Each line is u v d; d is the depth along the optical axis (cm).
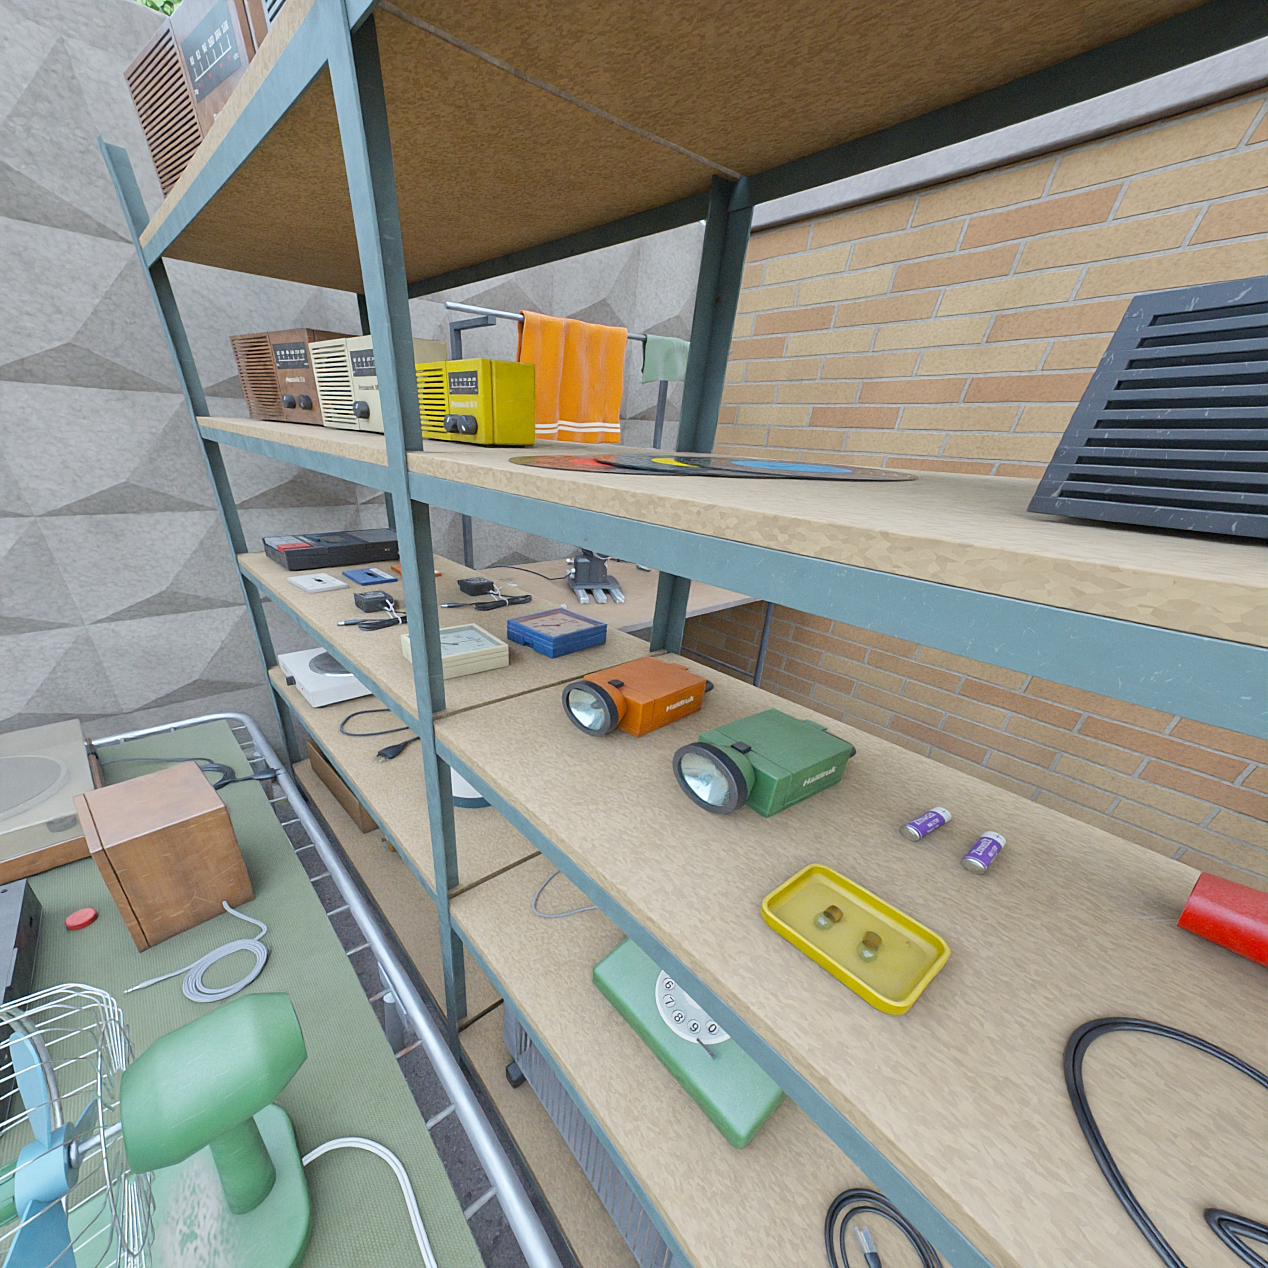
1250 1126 29.2
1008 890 41.4
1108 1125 28.5
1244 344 17.5
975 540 18.0
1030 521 22.4
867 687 181.2
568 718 61.7
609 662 76.6
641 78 41.0
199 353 119.7
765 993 33.1
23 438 110.5
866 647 177.6
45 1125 40.4
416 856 81.5
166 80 79.8
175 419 121.8
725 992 33.7
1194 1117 29.2
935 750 170.9
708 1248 46.4
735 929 37.0
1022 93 40.5
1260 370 17.4
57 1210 40.3
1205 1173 27.4
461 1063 97.5
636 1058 57.8
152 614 134.6
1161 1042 32.3
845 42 37.1
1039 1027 32.4
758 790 47.1
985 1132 27.8
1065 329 125.3
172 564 130.9
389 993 76.9
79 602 126.0
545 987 64.0
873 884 41.2
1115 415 19.9
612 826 45.6
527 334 132.2
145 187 107.1
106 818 75.4
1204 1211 26.1
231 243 87.5
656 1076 56.4
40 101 97.6
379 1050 68.6
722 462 44.8
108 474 117.6
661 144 49.7
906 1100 28.7
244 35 66.4
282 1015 47.5
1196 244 110.5
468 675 70.9
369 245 39.4
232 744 126.8
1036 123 119.8
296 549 110.8
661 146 50.0
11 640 122.3
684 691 60.5
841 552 20.6
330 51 36.0
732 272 58.7
